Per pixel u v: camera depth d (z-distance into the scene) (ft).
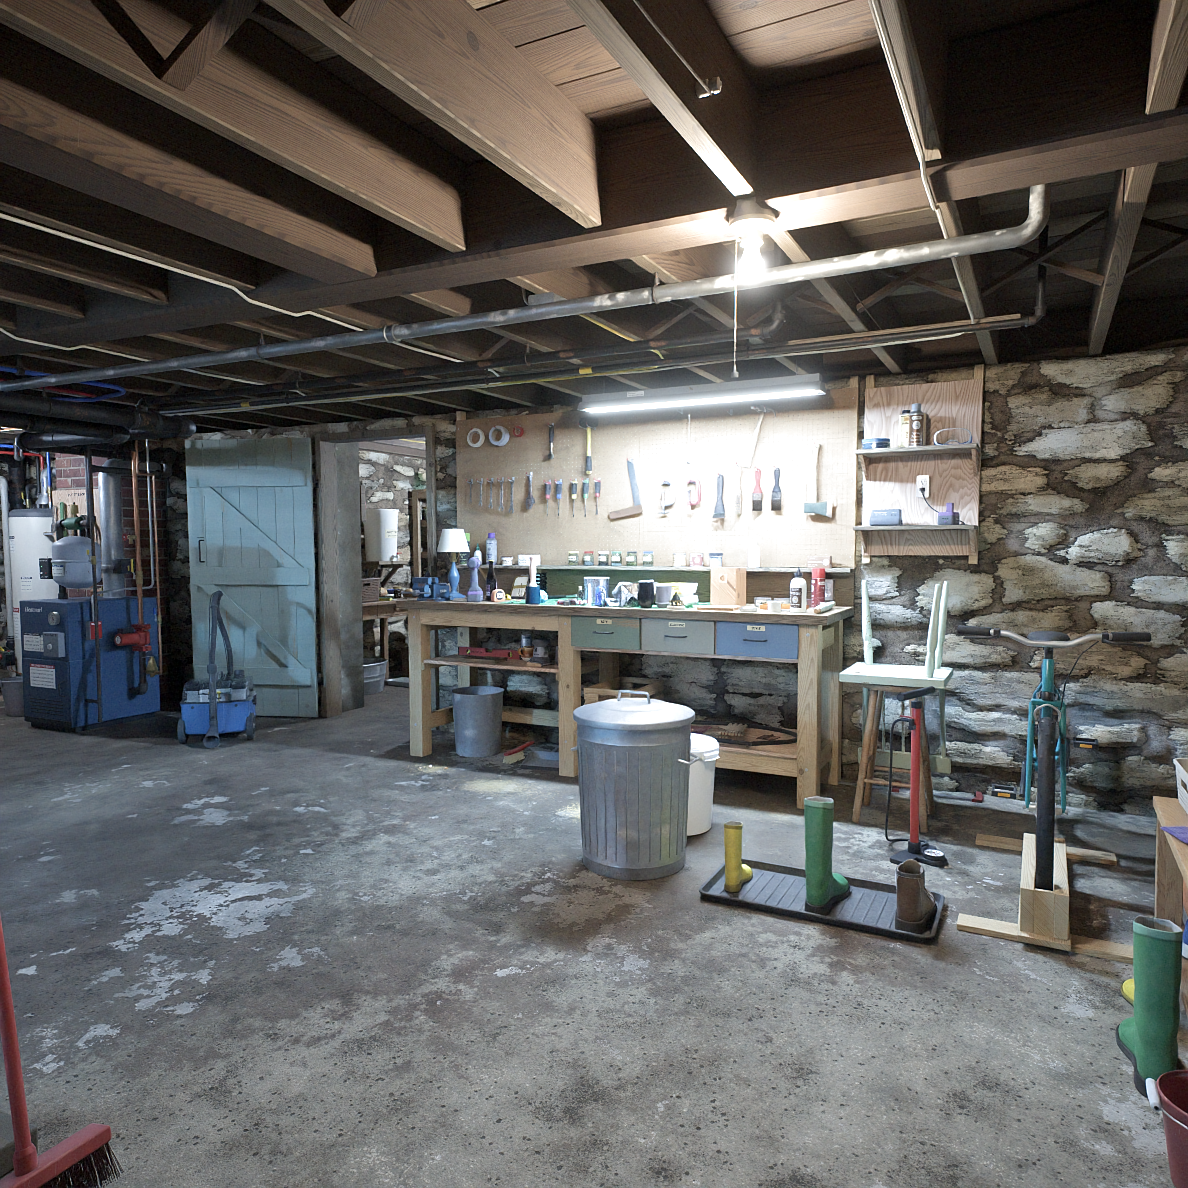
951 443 13.594
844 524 14.386
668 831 10.436
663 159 7.207
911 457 13.869
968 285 9.361
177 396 14.953
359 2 4.674
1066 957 8.533
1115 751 13.059
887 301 12.483
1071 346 13.303
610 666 16.200
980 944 8.779
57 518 21.576
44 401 13.894
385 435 18.844
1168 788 12.754
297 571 19.724
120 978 8.184
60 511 21.324
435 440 18.392
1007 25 6.075
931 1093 6.439
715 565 15.156
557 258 8.075
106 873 10.764
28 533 21.817
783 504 14.825
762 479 14.965
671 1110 6.227
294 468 19.578
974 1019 7.421
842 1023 7.336
